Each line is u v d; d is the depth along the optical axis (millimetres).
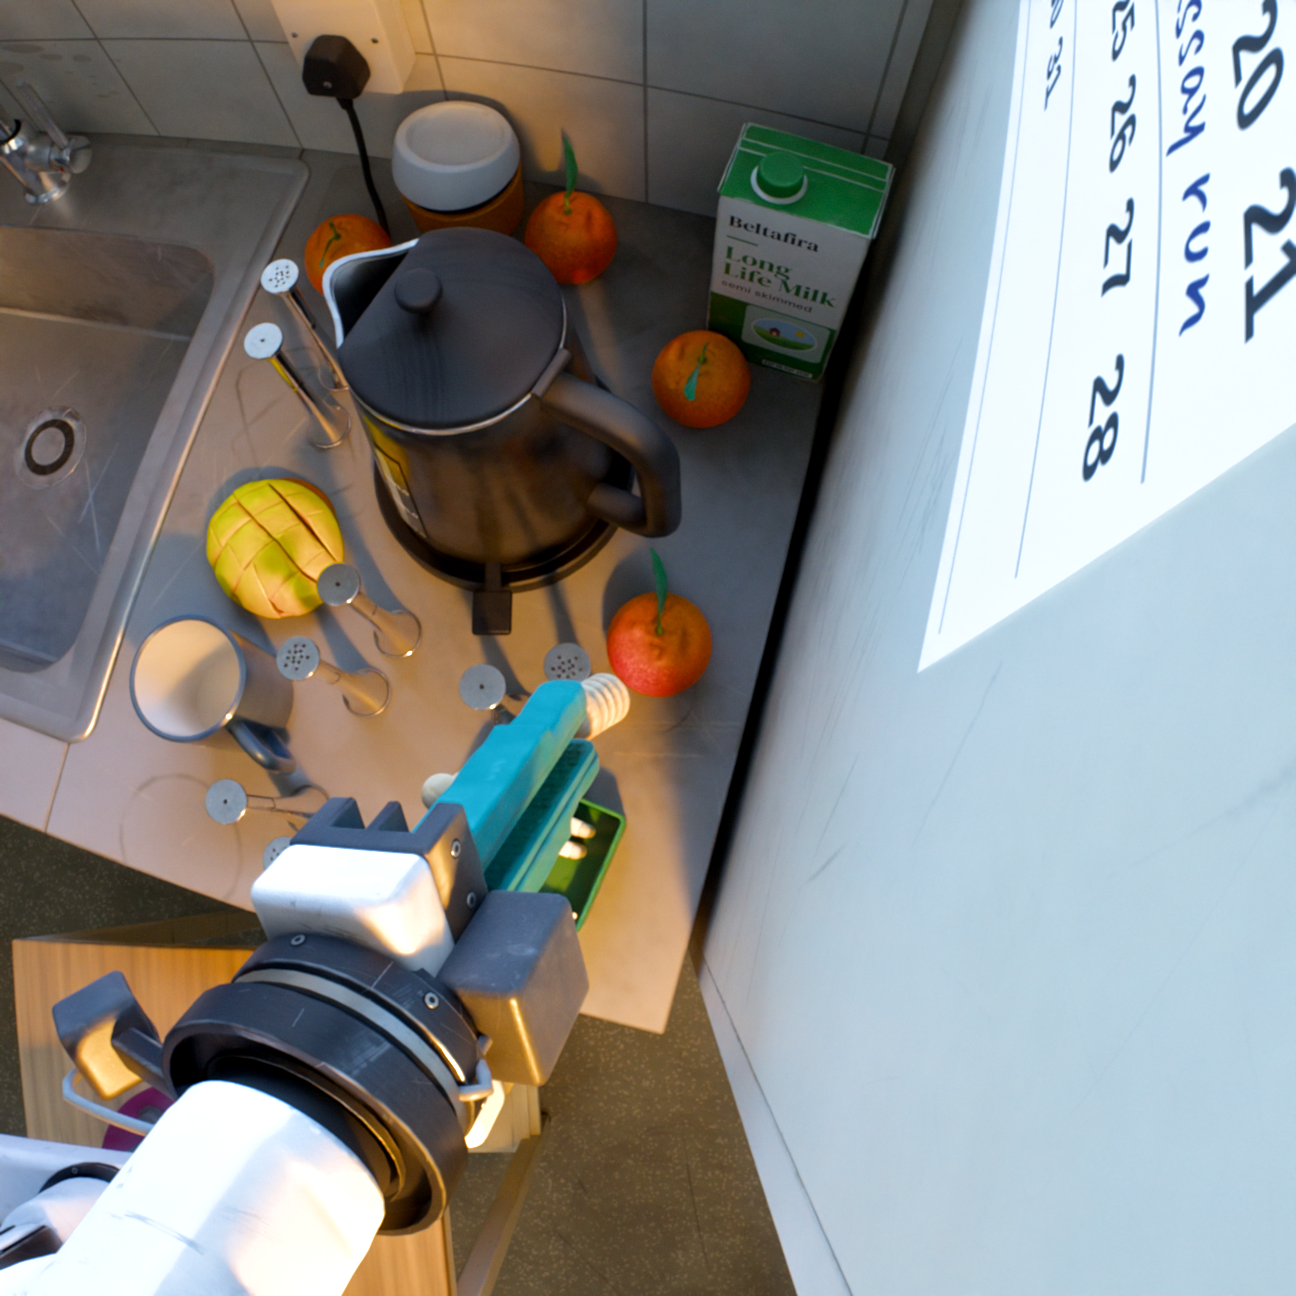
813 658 475
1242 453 96
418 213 645
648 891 642
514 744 296
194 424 703
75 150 692
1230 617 94
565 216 668
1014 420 200
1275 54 95
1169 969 88
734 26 527
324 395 709
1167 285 126
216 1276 139
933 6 478
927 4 468
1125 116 155
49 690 666
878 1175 156
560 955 225
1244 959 75
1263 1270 57
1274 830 77
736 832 652
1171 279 125
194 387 710
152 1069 209
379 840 219
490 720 664
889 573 319
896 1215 140
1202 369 110
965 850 166
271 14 585
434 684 668
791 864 367
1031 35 254
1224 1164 67
